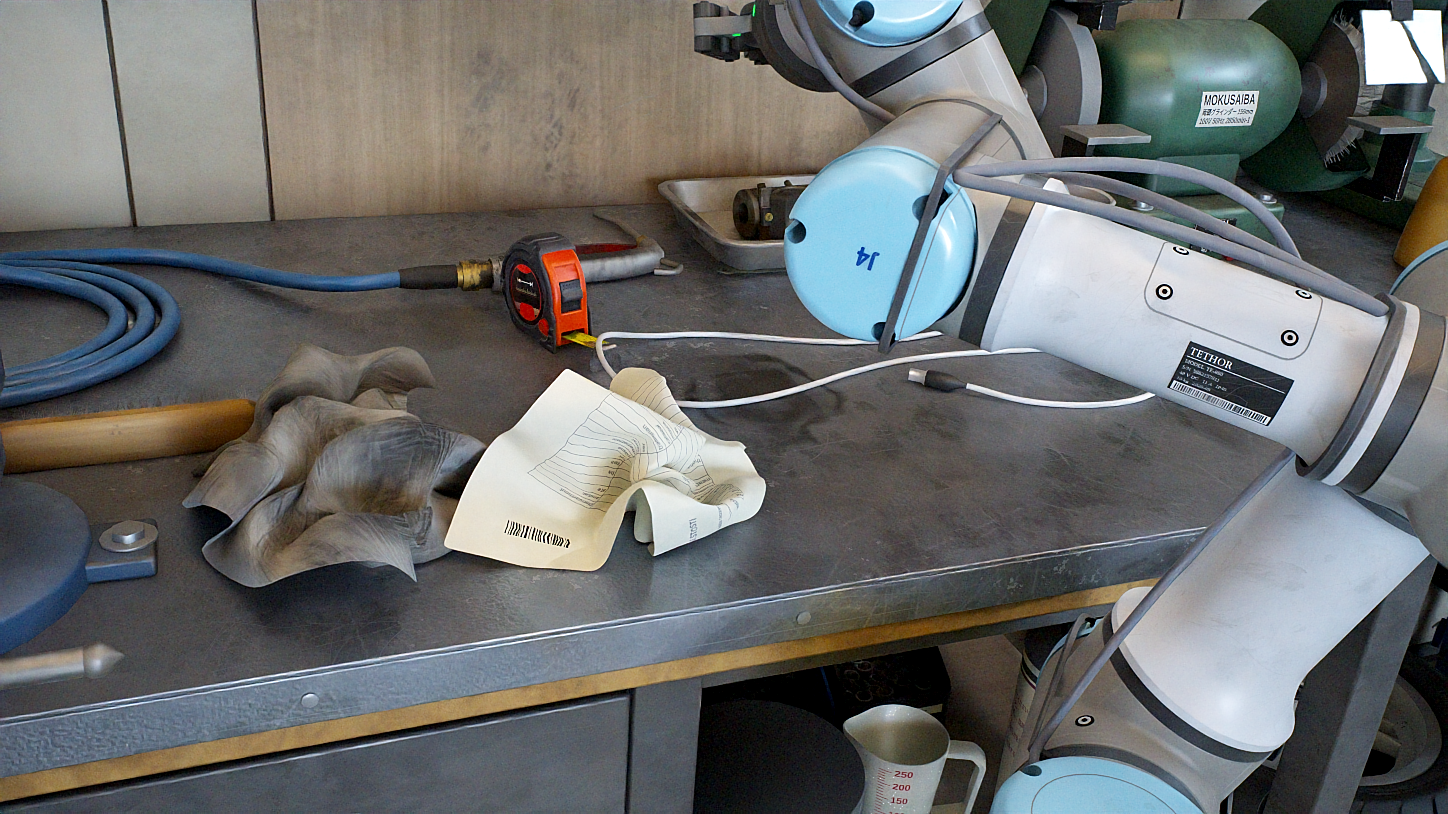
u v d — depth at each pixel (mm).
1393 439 400
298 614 611
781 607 657
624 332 920
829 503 739
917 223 416
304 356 732
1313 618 528
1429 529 408
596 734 662
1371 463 407
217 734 573
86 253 991
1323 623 529
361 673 586
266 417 717
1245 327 414
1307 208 1372
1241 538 543
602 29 1155
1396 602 882
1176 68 1109
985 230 428
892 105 527
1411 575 875
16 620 573
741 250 1064
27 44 1005
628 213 1205
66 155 1048
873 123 540
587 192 1215
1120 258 426
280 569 601
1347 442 407
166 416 726
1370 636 890
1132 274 424
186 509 689
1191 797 545
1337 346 409
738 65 1214
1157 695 556
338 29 1078
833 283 435
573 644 620
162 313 901
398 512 660
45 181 1050
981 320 439
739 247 1052
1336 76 1203
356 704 592
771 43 631
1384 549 507
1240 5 1382
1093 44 1073
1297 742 962
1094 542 719
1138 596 593
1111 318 426
